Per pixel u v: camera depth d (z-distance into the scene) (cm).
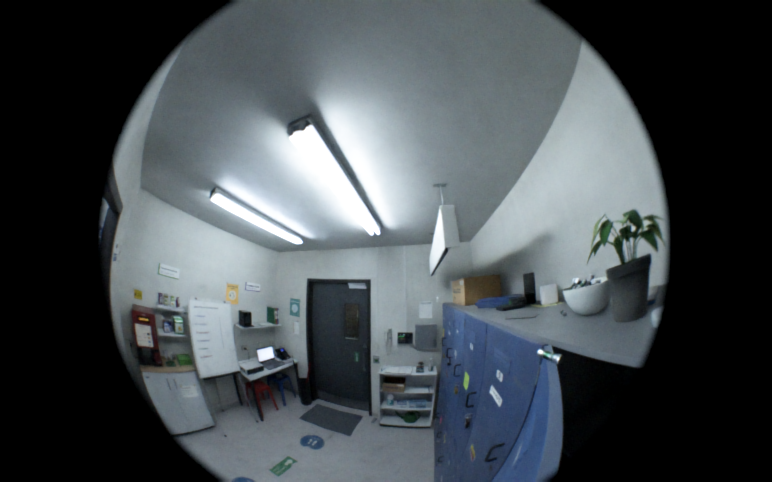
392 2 11.0
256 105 38.2
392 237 194.5
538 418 5.7
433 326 181.8
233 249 174.8
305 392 173.3
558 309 33.3
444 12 12.2
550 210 55.7
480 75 31.1
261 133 52.3
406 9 13.2
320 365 208.8
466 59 26.9
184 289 92.1
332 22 16.3
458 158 74.0
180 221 91.8
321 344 218.4
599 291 13.7
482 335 48.2
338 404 183.9
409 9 13.1
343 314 225.4
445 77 35.4
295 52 23.5
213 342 97.1
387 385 158.0
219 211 111.9
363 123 57.0
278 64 25.7
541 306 46.7
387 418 150.2
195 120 27.8
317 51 25.4
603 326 8.8
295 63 27.5
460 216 138.5
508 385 23.8
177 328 63.2
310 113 49.2
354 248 239.6
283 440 77.1
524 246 83.7
